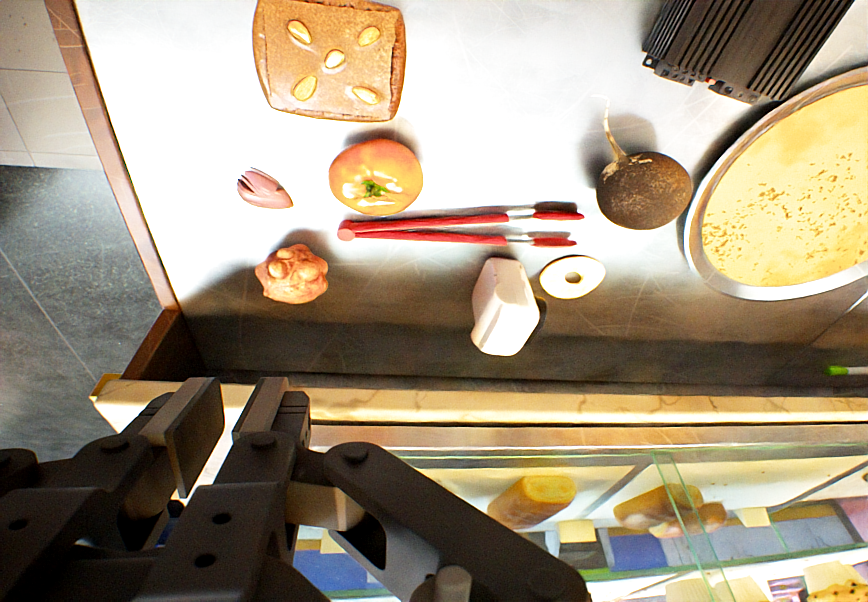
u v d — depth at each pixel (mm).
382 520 79
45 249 1361
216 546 59
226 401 431
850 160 453
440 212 468
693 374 780
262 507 68
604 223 500
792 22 302
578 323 636
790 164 452
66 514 61
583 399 523
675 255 549
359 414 457
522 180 447
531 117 395
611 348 692
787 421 583
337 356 641
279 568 64
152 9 294
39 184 1187
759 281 596
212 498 69
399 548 77
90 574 57
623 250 535
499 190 453
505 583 64
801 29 306
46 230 1307
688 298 616
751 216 505
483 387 711
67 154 1132
